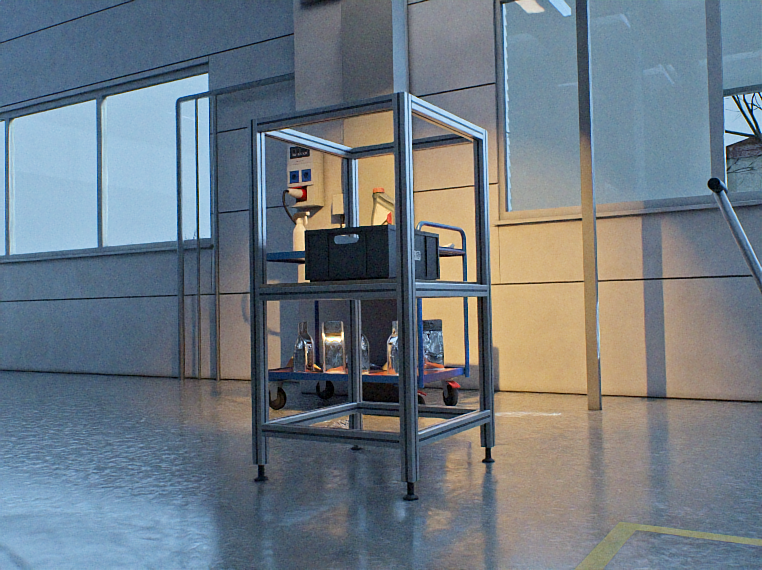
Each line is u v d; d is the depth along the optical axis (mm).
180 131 5991
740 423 3302
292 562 1623
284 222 5577
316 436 2282
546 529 1820
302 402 4344
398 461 2648
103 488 2338
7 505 2156
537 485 2259
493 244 4733
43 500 2205
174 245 6192
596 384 3794
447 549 1687
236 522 1935
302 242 4134
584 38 3858
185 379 5930
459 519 1920
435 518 1933
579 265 4454
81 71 6779
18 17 7265
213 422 3650
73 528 1913
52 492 2300
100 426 3599
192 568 1599
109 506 2121
